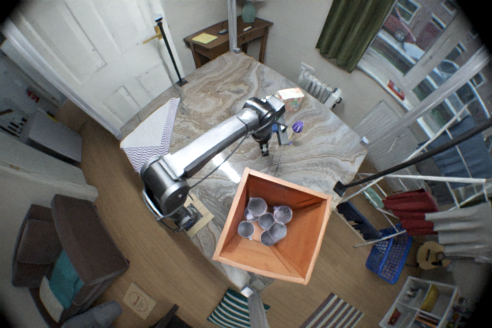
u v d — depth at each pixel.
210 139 0.292
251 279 0.558
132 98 0.942
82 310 0.762
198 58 1.178
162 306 1.055
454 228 0.216
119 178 1.428
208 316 1.042
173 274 1.165
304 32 0.977
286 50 1.270
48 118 0.959
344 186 0.611
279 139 0.483
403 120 0.431
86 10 0.273
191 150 0.274
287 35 1.113
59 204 0.789
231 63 0.914
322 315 1.000
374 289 1.030
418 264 0.909
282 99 0.678
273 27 1.126
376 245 1.143
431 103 0.278
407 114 0.412
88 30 0.366
